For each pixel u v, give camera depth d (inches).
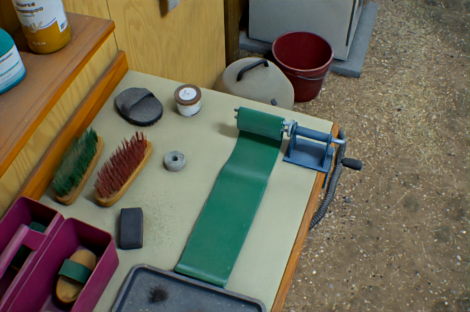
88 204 43.98
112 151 47.65
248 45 105.21
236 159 46.75
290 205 43.72
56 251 38.02
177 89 49.40
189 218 43.04
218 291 37.97
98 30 34.98
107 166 46.55
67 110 46.21
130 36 54.15
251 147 47.55
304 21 96.95
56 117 44.71
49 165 44.46
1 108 30.43
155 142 48.25
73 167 43.48
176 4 58.48
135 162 44.63
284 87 77.02
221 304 38.07
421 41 109.02
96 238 39.33
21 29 35.50
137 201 44.15
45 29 31.74
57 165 45.81
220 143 48.07
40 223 42.38
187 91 49.28
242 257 40.72
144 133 48.97
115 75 52.05
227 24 87.18
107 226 42.59
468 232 78.83
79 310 34.99
